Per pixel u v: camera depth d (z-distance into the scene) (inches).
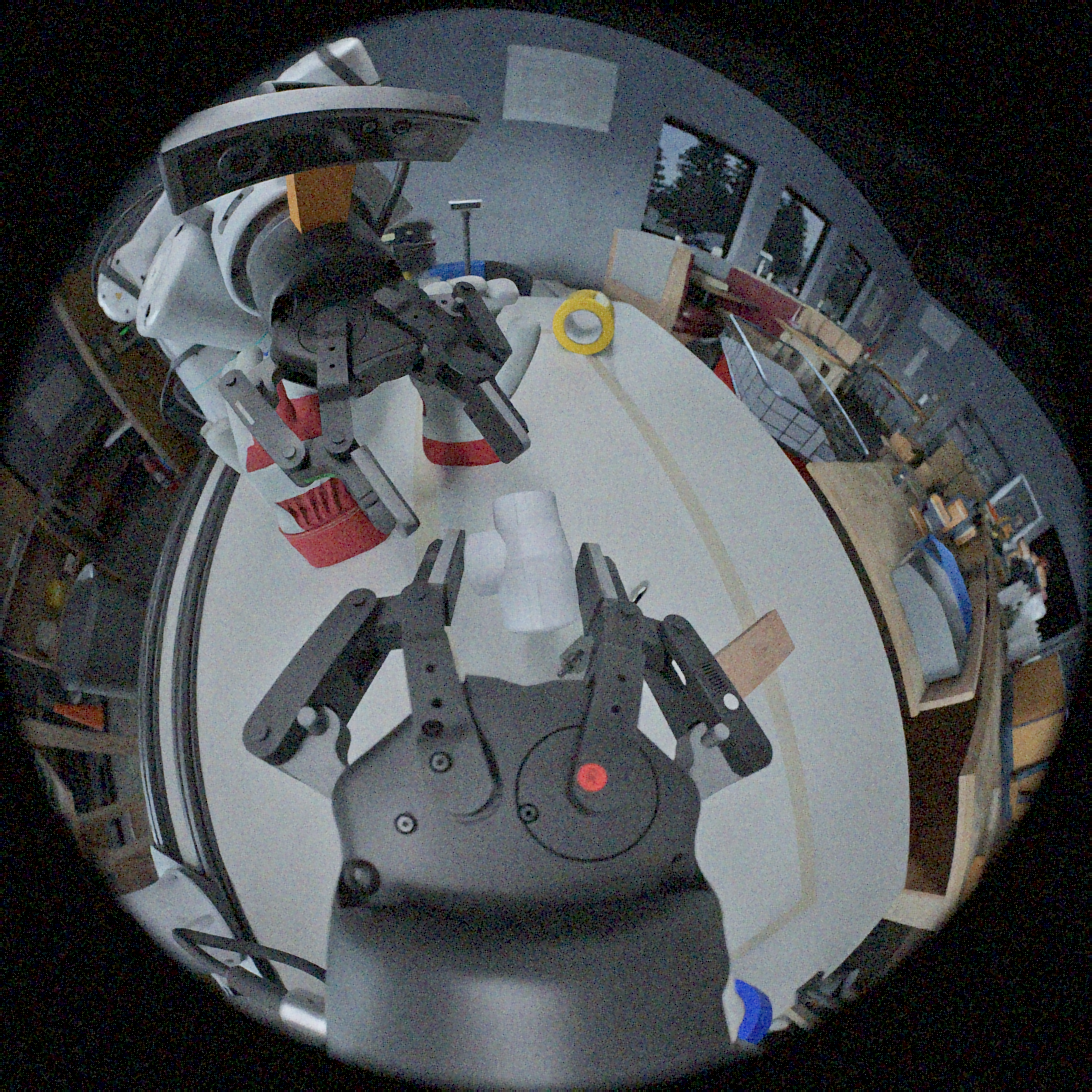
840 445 85.42
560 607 4.55
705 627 11.64
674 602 12.13
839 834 5.66
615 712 2.43
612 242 76.87
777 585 12.90
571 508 14.06
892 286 59.20
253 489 13.35
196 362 8.77
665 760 2.13
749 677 9.89
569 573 4.79
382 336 3.82
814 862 5.16
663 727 9.58
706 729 2.62
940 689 7.80
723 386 22.80
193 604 8.70
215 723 6.99
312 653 2.36
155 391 32.59
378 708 9.13
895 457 36.83
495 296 7.01
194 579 9.06
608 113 26.49
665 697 3.46
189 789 4.15
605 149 40.73
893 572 14.54
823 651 11.13
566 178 51.99
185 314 2.65
